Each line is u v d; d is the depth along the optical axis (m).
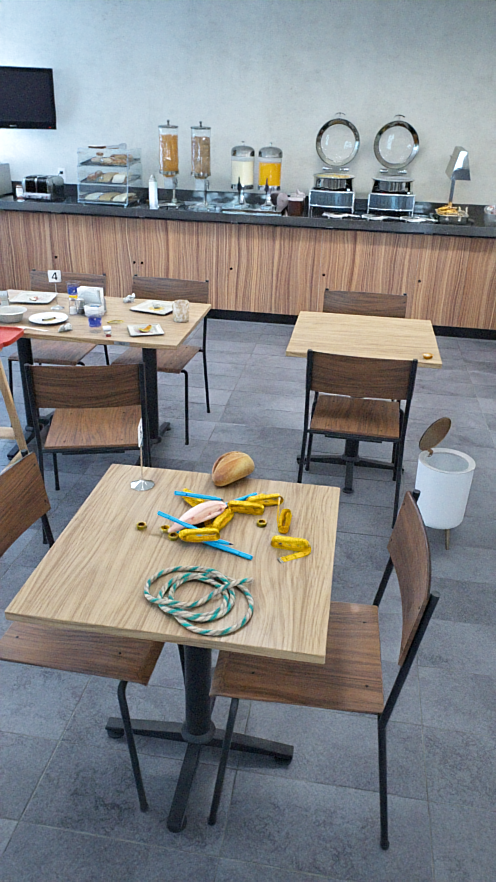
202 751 2.060
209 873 1.734
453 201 5.884
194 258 5.927
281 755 2.018
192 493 1.858
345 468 3.704
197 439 3.967
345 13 5.413
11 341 3.055
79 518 1.822
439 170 5.796
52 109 5.966
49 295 3.835
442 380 4.958
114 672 1.738
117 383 2.715
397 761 2.050
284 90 5.720
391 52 5.478
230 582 1.561
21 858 1.754
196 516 1.771
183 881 1.715
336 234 5.650
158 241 5.912
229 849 1.792
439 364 3.030
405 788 1.969
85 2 5.670
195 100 5.862
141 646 1.823
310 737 2.118
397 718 2.194
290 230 5.695
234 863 1.759
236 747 2.034
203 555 1.691
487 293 5.663
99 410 3.197
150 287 4.035
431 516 2.979
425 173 5.824
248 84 5.743
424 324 3.573
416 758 2.061
